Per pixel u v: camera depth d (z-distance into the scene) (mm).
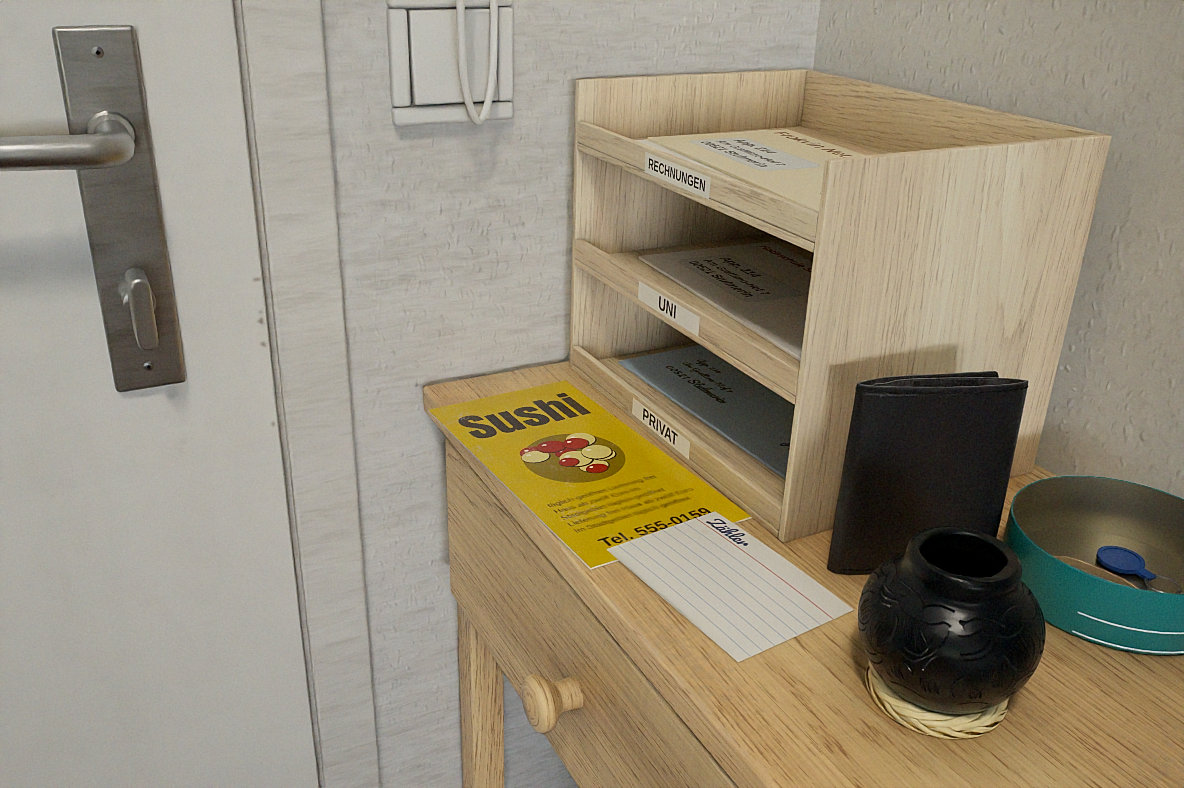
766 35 756
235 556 695
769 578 525
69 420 610
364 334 704
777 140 695
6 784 683
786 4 753
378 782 852
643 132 713
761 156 647
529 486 605
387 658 821
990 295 557
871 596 432
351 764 831
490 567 670
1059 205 554
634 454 644
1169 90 541
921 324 541
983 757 419
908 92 670
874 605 428
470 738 844
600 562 536
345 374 696
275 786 786
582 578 533
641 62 719
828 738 427
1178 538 549
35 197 556
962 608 406
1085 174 554
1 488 607
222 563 692
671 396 708
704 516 579
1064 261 574
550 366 768
